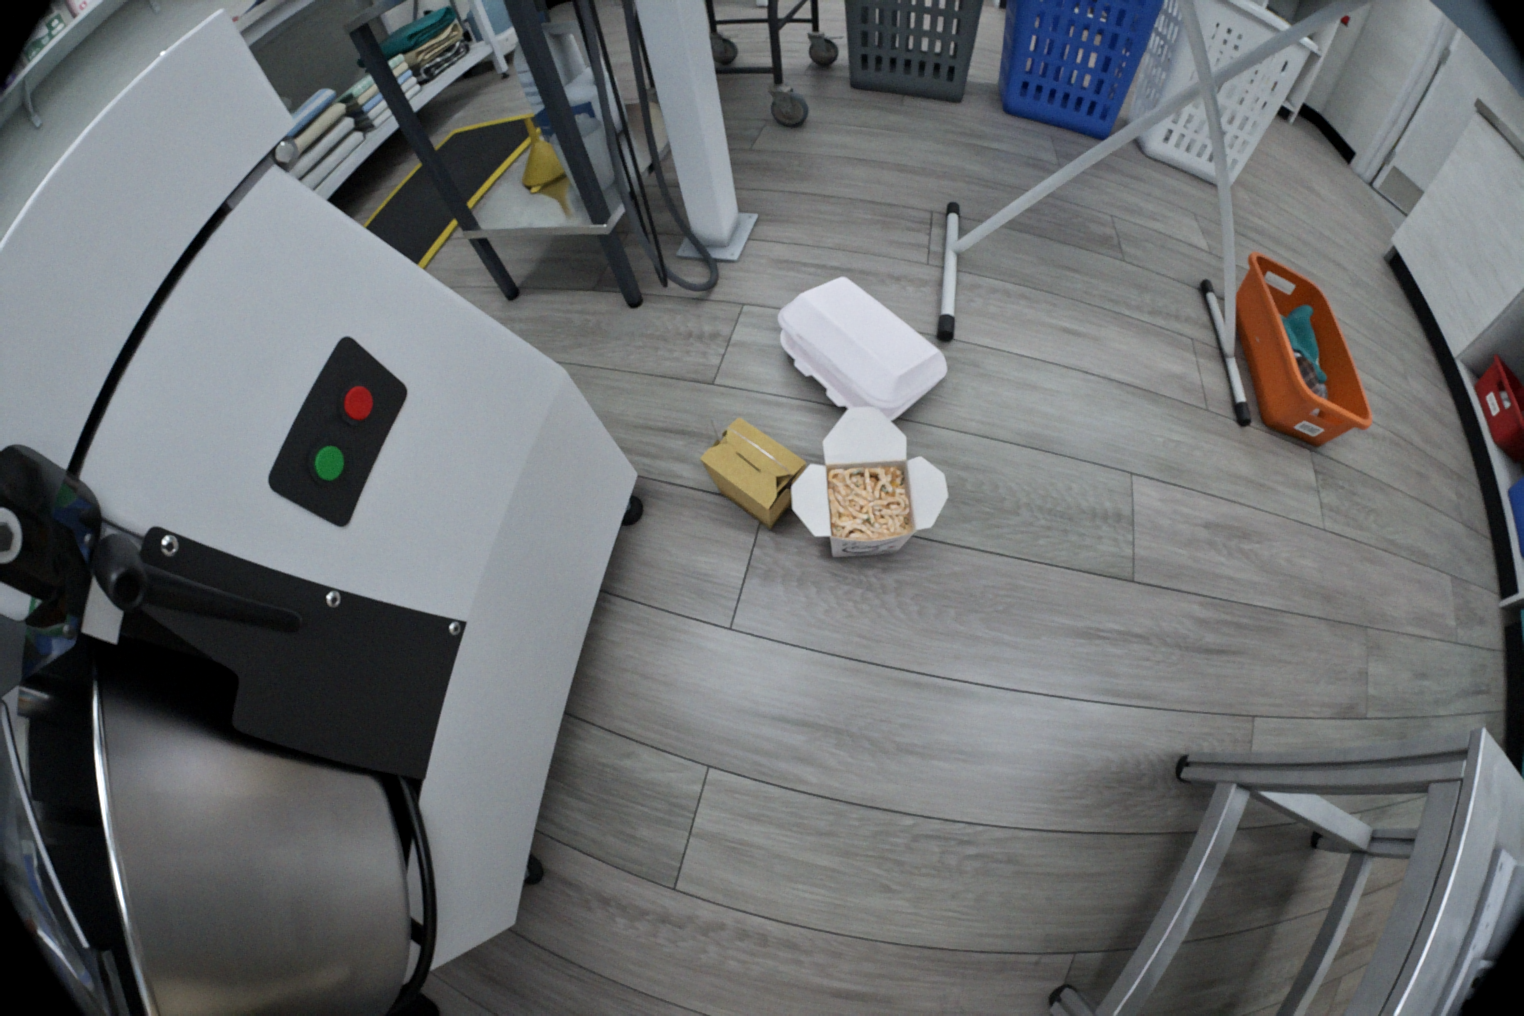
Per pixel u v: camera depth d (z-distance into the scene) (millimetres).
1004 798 528
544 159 772
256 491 198
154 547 132
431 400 328
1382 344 748
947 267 851
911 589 653
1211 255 883
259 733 188
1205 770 436
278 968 110
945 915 473
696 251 938
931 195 978
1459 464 560
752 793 564
